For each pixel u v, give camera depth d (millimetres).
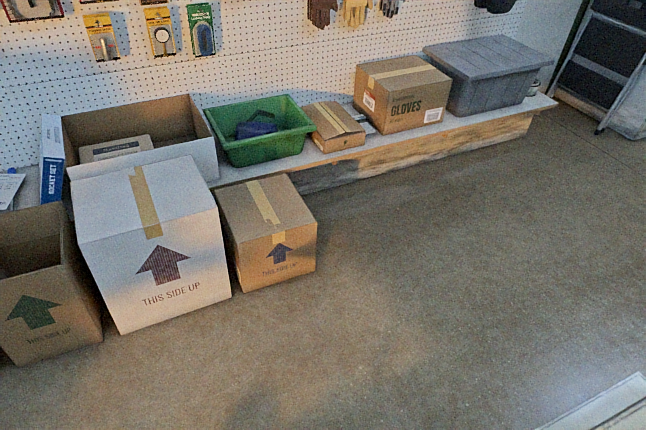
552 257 1899
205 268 1526
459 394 1433
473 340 1583
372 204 2117
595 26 2579
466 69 2052
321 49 2041
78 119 1751
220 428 1329
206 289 1595
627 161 2462
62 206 1464
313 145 1986
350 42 2082
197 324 1594
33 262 1576
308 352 1526
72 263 1386
